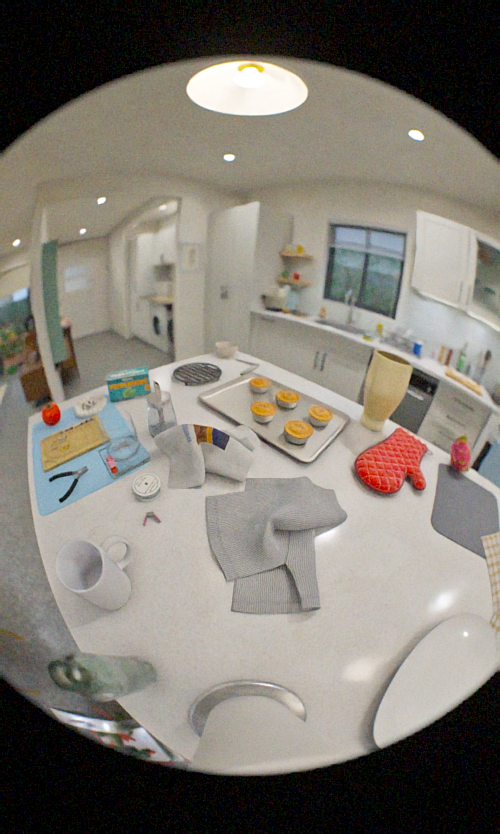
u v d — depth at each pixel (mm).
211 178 1704
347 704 93
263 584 281
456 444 460
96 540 302
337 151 845
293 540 341
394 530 352
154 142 757
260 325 2354
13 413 1962
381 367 523
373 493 434
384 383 528
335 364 1911
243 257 2112
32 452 433
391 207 1248
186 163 1259
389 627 195
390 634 183
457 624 135
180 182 1652
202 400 671
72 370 3044
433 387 1311
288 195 1897
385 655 153
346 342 1750
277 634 214
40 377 2015
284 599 258
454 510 364
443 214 904
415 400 1458
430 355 1586
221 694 124
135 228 3264
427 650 124
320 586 277
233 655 185
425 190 853
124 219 2877
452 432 1281
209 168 1429
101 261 4239
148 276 3628
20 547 805
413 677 92
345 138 623
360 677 132
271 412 615
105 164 865
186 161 1215
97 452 476
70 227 2305
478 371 1207
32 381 1942
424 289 1258
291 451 512
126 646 167
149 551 309
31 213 1064
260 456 519
